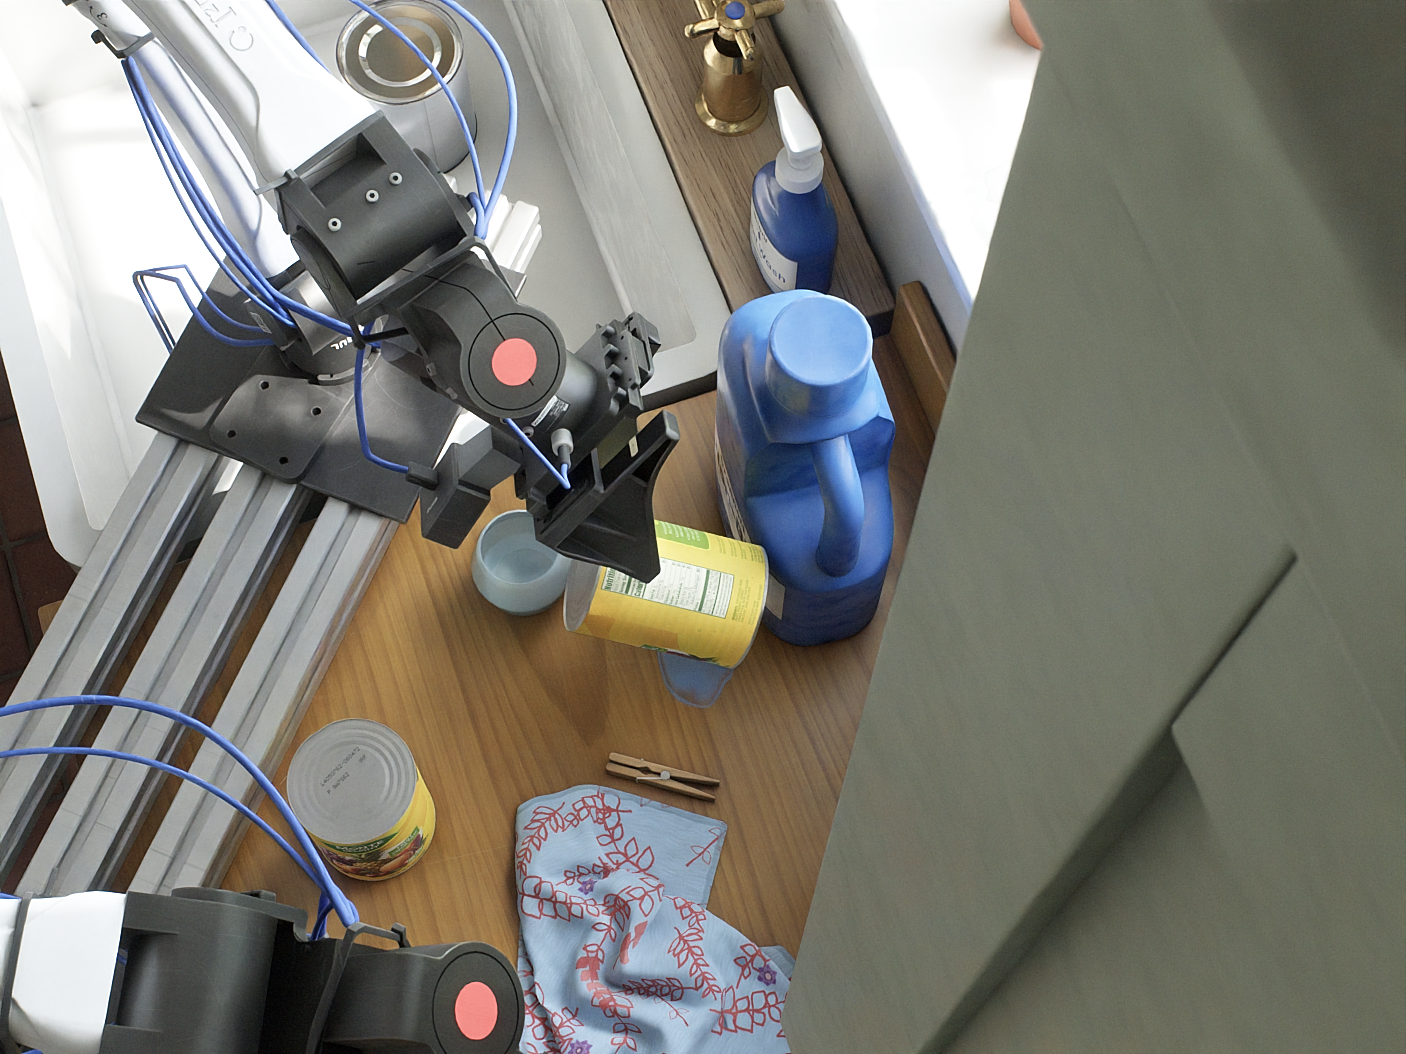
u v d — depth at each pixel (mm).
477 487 1152
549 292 1735
